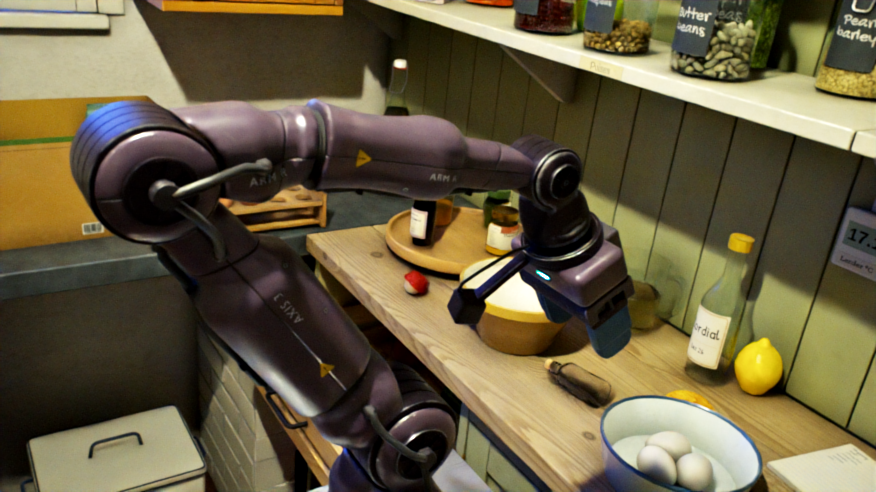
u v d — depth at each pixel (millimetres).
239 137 447
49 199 1395
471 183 567
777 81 1020
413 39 1950
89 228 1454
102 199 414
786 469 1009
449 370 1163
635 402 1031
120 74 1749
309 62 1968
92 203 417
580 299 636
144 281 1972
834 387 1119
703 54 961
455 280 1442
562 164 590
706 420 1021
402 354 1634
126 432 1877
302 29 1925
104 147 409
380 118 513
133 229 428
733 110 903
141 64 1763
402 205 1780
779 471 1003
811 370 1146
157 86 1800
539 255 642
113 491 1702
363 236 1593
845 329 1093
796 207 1128
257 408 1745
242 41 1860
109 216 420
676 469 943
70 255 1392
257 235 510
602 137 1436
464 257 1454
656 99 1316
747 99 890
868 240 1030
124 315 1981
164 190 415
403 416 599
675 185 1307
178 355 2107
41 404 1963
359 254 1509
